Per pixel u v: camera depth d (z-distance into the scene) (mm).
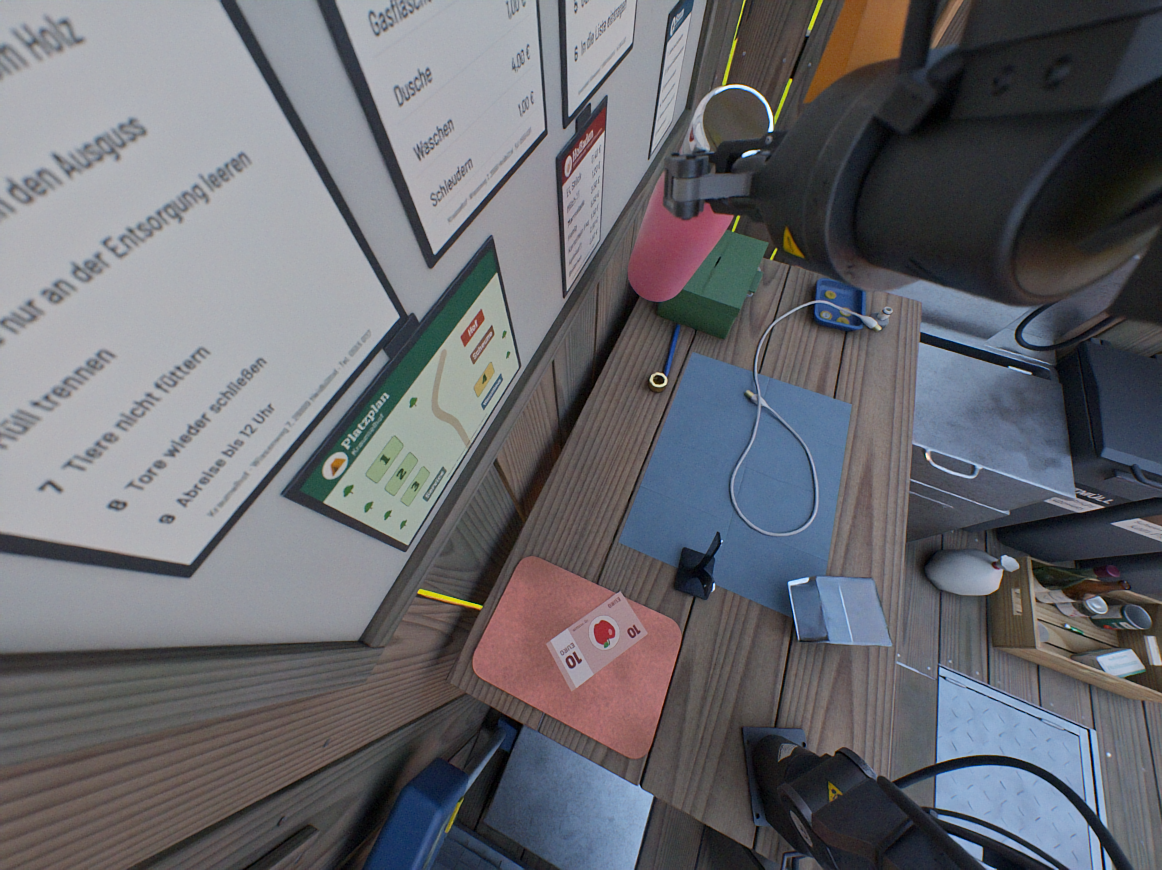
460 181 226
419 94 181
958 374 1123
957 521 1234
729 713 508
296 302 163
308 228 156
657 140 578
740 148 202
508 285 329
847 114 134
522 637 545
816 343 777
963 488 1100
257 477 175
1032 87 93
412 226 207
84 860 186
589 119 350
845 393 725
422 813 480
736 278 738
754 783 473
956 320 1154
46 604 126
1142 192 97
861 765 370
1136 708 1243
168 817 223
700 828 1118
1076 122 87
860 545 603
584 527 615
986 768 1181
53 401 109
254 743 267
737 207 192
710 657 536
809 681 523
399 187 189
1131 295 91
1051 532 1306
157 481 140
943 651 1315
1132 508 1103
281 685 228
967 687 1278
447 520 359
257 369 158
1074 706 1246
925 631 1341
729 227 1330
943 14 766
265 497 186
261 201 138
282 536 204
